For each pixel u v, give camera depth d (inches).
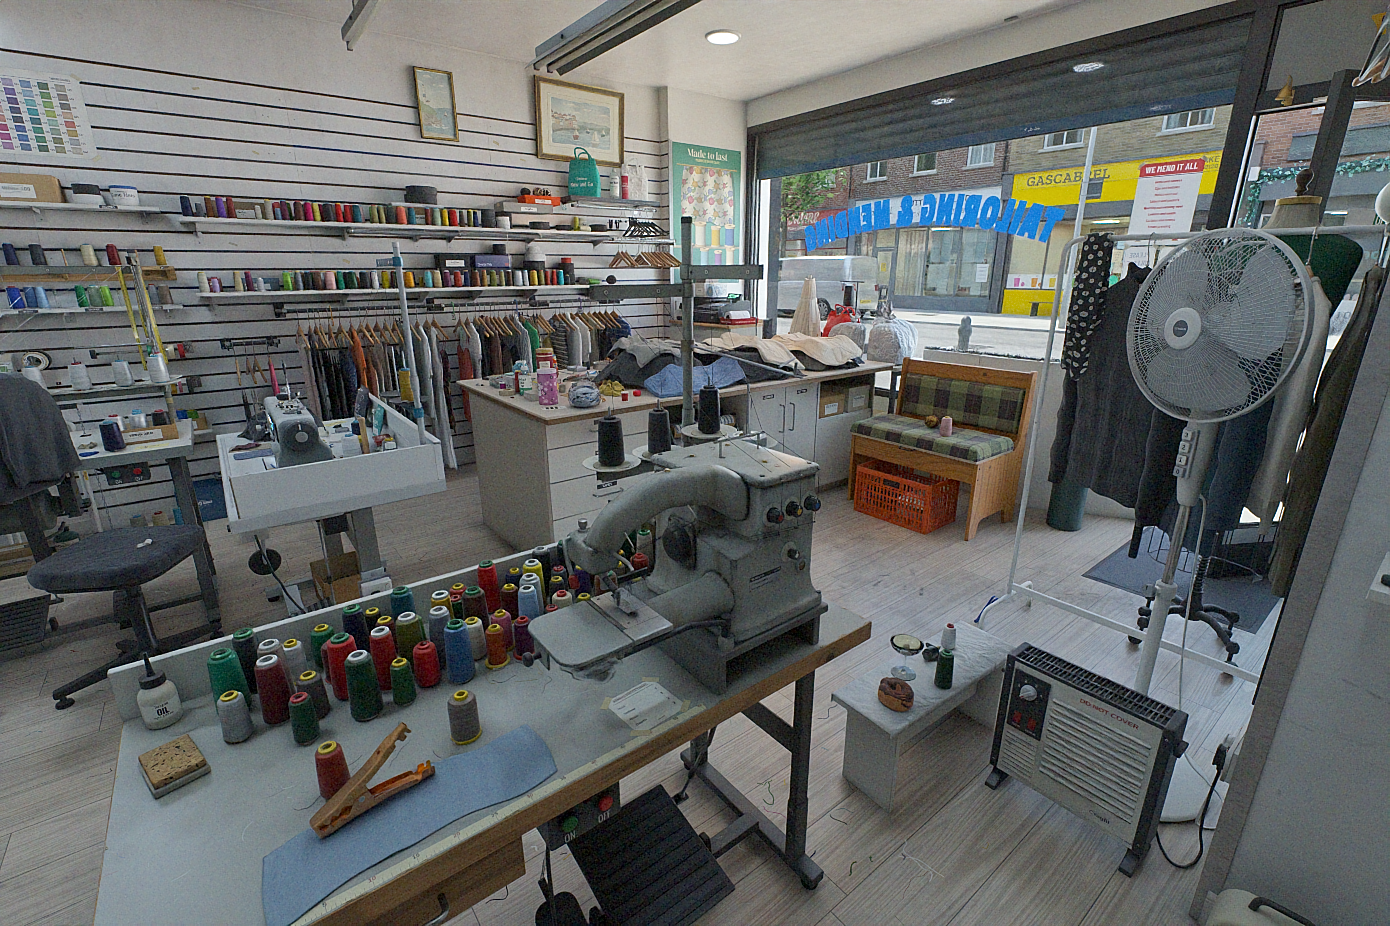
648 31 150.46
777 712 81.40
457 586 50.25
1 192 114.05
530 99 174.78
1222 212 121.80
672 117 198.06
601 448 54.77
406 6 135.45
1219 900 49.01
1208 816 65.54
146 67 127.02
